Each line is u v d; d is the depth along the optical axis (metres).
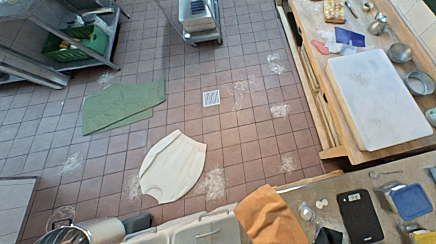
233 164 1.693
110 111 1.866
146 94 1.960
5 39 1.595
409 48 1.123
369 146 0.809
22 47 1.702
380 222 0.789
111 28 2.139
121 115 1.847
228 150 1.747
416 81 1.068
